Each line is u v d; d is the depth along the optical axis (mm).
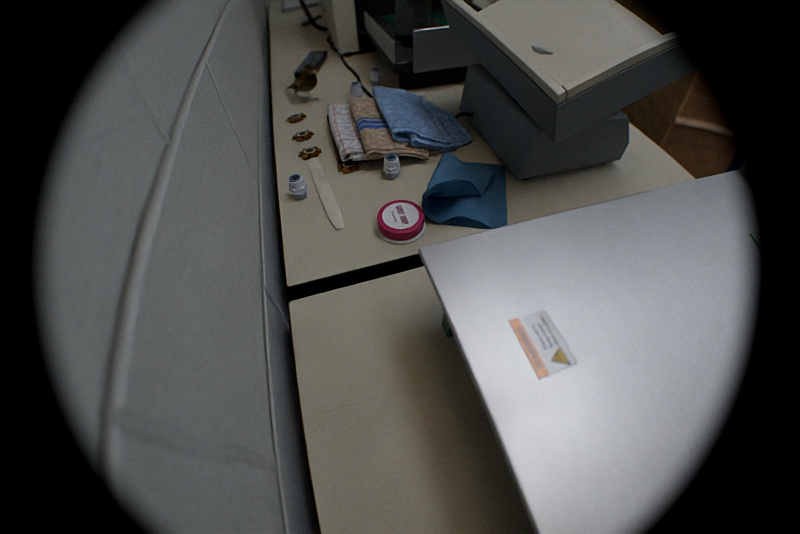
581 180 528
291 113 700
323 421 324
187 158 253
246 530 185
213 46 390
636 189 513
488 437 308
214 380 211
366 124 556
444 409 326
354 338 377
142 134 187
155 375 151
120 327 134
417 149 552
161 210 196
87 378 106
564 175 537
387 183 540
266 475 246
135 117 181
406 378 347
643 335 238
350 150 539
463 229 472
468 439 308
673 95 971
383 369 354
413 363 357
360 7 867
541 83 363
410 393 338
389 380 347
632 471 183
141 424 129
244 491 202
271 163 669
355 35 845
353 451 306
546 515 174
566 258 286
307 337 380
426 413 325
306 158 593
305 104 722
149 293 164
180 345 182
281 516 245
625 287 265
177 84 255
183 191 234
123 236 151
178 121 247
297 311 402
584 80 336
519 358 234
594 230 304
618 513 169
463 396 333
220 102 381
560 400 214
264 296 386
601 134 477
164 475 132
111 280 135
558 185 522
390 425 319
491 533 259
